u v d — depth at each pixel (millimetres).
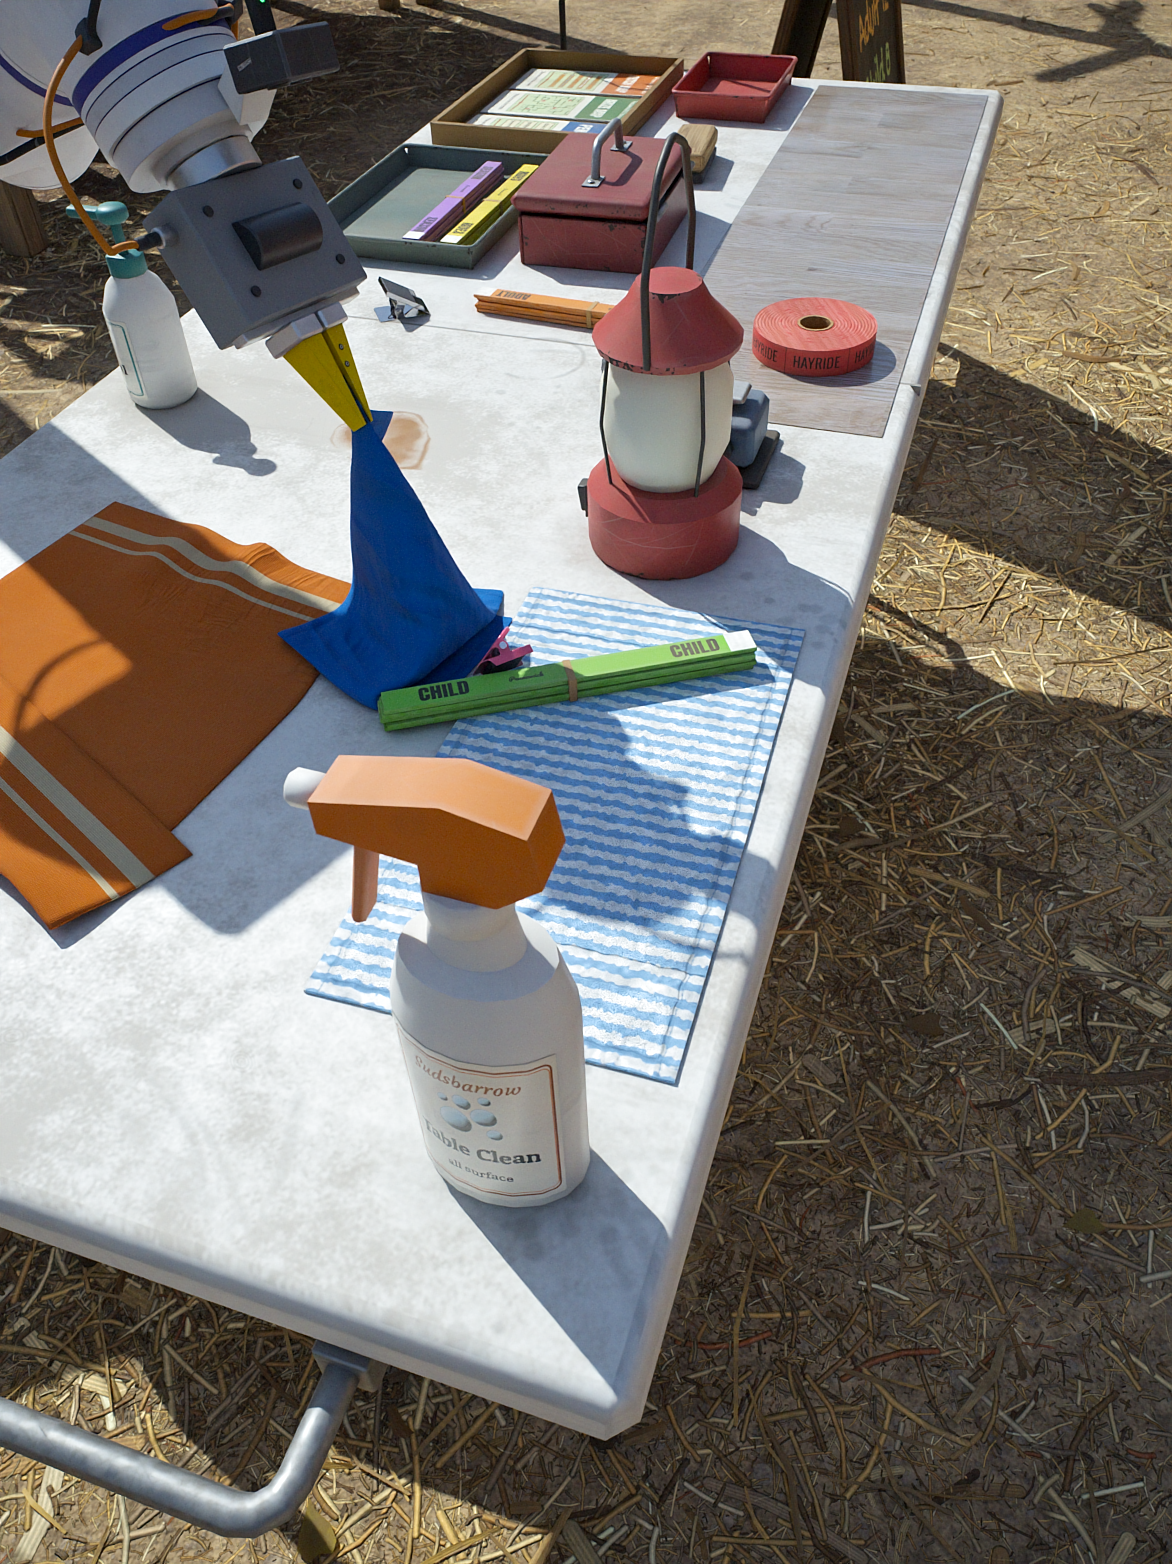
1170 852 1666
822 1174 1348
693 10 4939
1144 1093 1407
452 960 447
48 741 787
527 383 1124
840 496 972
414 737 784
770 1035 1478
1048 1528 1100
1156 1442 1147
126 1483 527
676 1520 1113
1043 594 2089
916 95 1692
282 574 914
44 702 819
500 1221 551
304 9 5145
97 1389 1210
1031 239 3167
